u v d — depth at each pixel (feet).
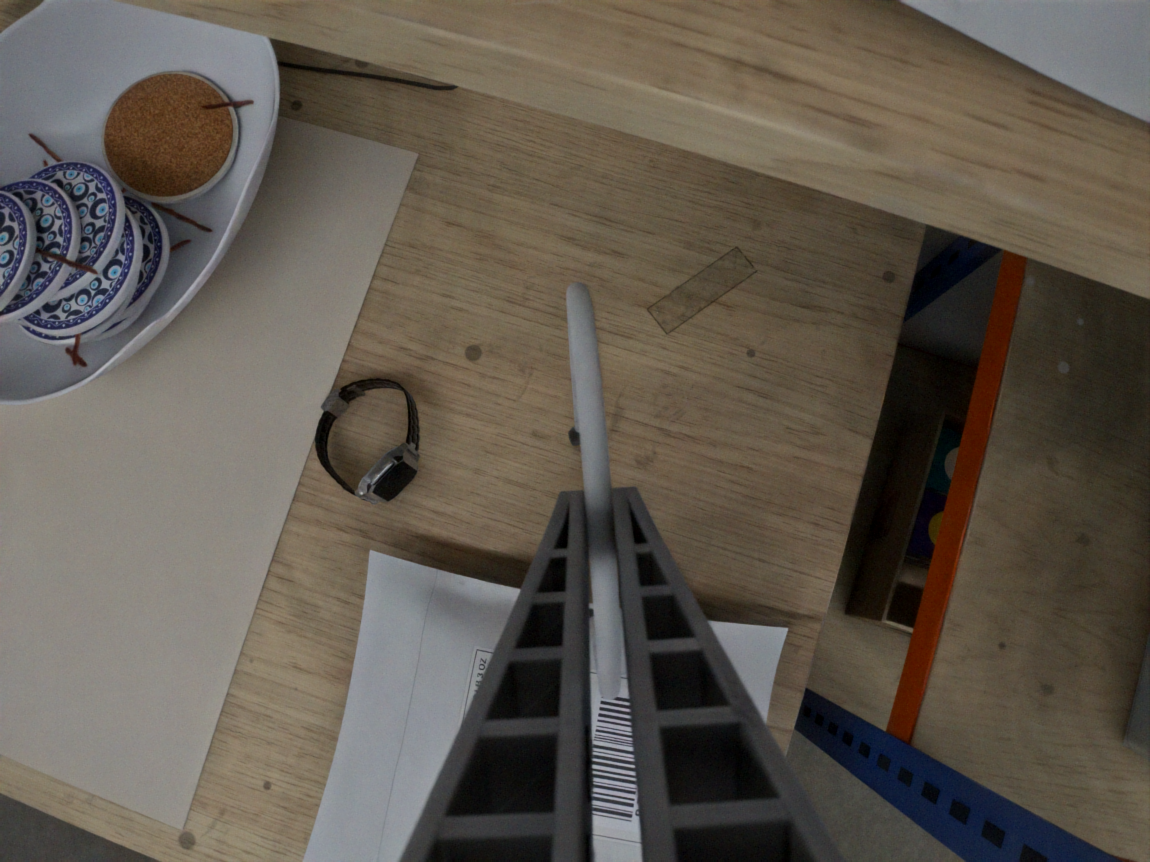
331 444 1.929
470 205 2.012
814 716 2.282
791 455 1.918
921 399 3.185
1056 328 1.796
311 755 1.826
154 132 1.926
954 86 0.429
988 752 1.665
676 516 1.899
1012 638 1.699
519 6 0.437
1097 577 1.715
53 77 1.856
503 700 0.280
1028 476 1.749
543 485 1.912
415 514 1.904
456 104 2.052
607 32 0.434
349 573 1.885
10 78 1.789
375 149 2.030
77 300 1.703
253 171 1.695
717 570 1.881
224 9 0.475
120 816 1.806
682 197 2.011
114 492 1.910
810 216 2.002
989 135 0.425
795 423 1.928
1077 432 1.762
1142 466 1.750
